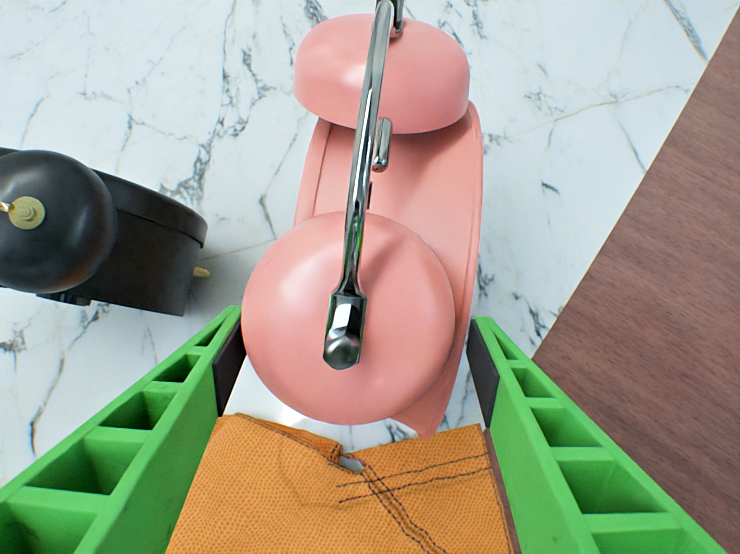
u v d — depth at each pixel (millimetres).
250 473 193
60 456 66
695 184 243
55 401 234
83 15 320
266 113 278
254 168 266
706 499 196
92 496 59
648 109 258
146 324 243
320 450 204
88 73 302
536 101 265
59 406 233
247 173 266
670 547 60
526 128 260
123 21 314
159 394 83
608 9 283
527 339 224
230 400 227
